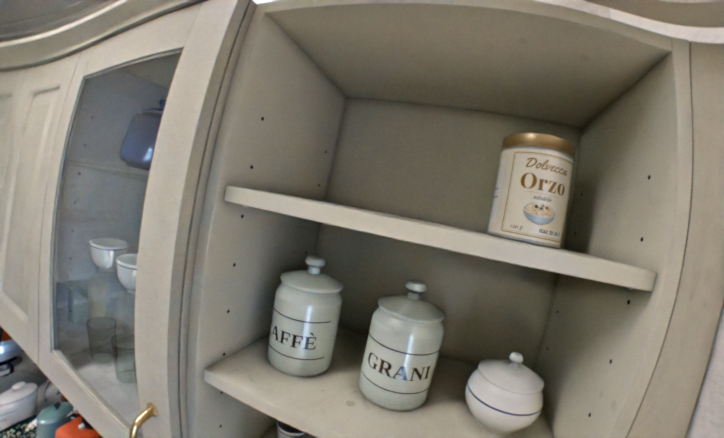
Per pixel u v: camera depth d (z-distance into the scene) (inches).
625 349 8.81
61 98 16.97
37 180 18.03
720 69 6.95
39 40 17.24
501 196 13.70
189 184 11.65
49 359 16.31
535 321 18.55
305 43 14.90
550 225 12.39
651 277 8.09
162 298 11.62
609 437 7.69
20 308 19.02
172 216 11.53
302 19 12.52
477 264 19.78
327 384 14.30
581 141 17.79
